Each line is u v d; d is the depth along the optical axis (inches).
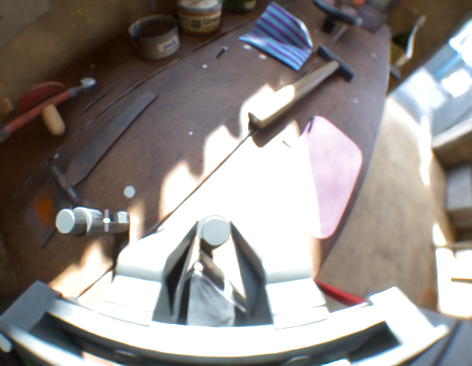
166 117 10.23
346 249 33.63
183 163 9.07
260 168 9.00
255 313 2.31
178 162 9.09
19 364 8.65
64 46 11.58
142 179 8.66
